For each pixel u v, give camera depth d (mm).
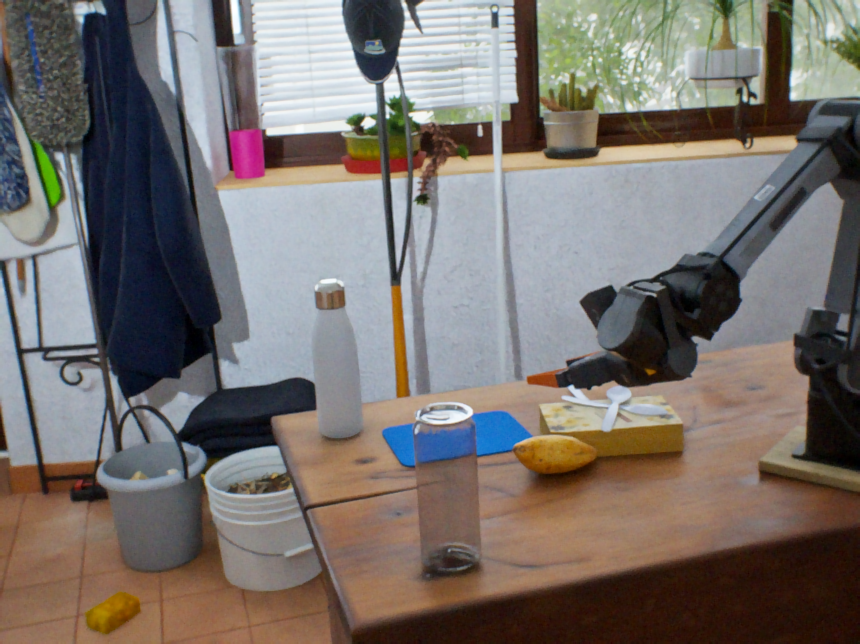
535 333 3187
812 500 1180
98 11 2856
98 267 2976
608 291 1185
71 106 2797
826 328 1264
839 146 1129
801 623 1185
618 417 1364
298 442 1445
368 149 3064
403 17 2647
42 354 3022
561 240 3117
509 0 3246
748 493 1208
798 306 3220
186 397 3167
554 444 1269
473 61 3289
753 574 1149
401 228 3076
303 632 2358
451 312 3152
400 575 1067
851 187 1193
